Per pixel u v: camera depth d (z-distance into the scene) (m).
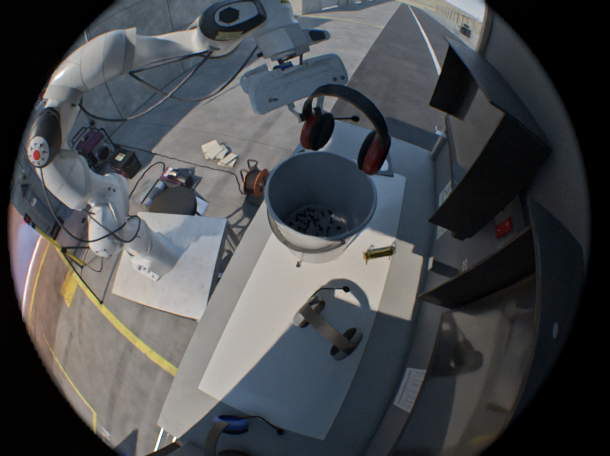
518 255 0.166
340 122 1.071
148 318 1.524
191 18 2.890
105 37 0.152
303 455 0.426
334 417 0.494
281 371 0.568
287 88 0.375
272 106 0.386
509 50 0.250
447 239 0.622
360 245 0.754
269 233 0.779
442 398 0.231
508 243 0.165
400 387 0.502
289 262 0.728
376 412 0.494
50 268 1.639
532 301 0.149
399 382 0.526
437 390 0.258
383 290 0.681
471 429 0.124
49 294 1.468
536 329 0.069
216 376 0.552
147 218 0.863
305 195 0.767
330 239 0.496
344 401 0.520
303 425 0.483
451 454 0.114
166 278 0.741
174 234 0.826
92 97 2.026
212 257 0.783
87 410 0.868
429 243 0.755
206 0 2.816
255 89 0.359
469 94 0.460
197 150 2.408
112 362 1.279
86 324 1.407
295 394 0.533
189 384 0.532
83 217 2.007
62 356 1.128
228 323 0.633
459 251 0.520
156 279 0.727
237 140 2.460
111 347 1.349
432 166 0.939
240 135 2.503
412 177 0.902
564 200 0.155
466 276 0.246
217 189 2.124
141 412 1.090
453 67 0.511
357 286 0.688
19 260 1.592
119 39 0.178
